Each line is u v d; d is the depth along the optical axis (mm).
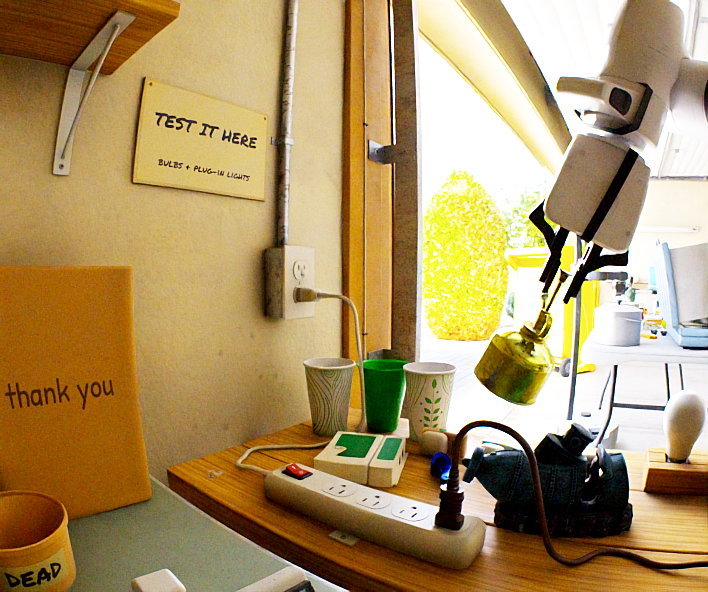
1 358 258
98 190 450
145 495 357
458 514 314
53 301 296
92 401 323
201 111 558
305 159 753
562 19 1572
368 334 900
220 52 578
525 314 4401
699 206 4135
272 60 669
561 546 310
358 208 858
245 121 626
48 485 282
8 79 329
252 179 647
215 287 607
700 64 302
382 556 326
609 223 370
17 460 262
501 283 6227
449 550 299
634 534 301
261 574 269
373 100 893
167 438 537
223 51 583
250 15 617
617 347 1322
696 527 278
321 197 793
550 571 277
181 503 365
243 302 651
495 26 1832
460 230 6118
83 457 312
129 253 492
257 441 596
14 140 351
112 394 340
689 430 353
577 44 1780
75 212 427
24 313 276
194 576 256
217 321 611
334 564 320
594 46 1784
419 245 894
